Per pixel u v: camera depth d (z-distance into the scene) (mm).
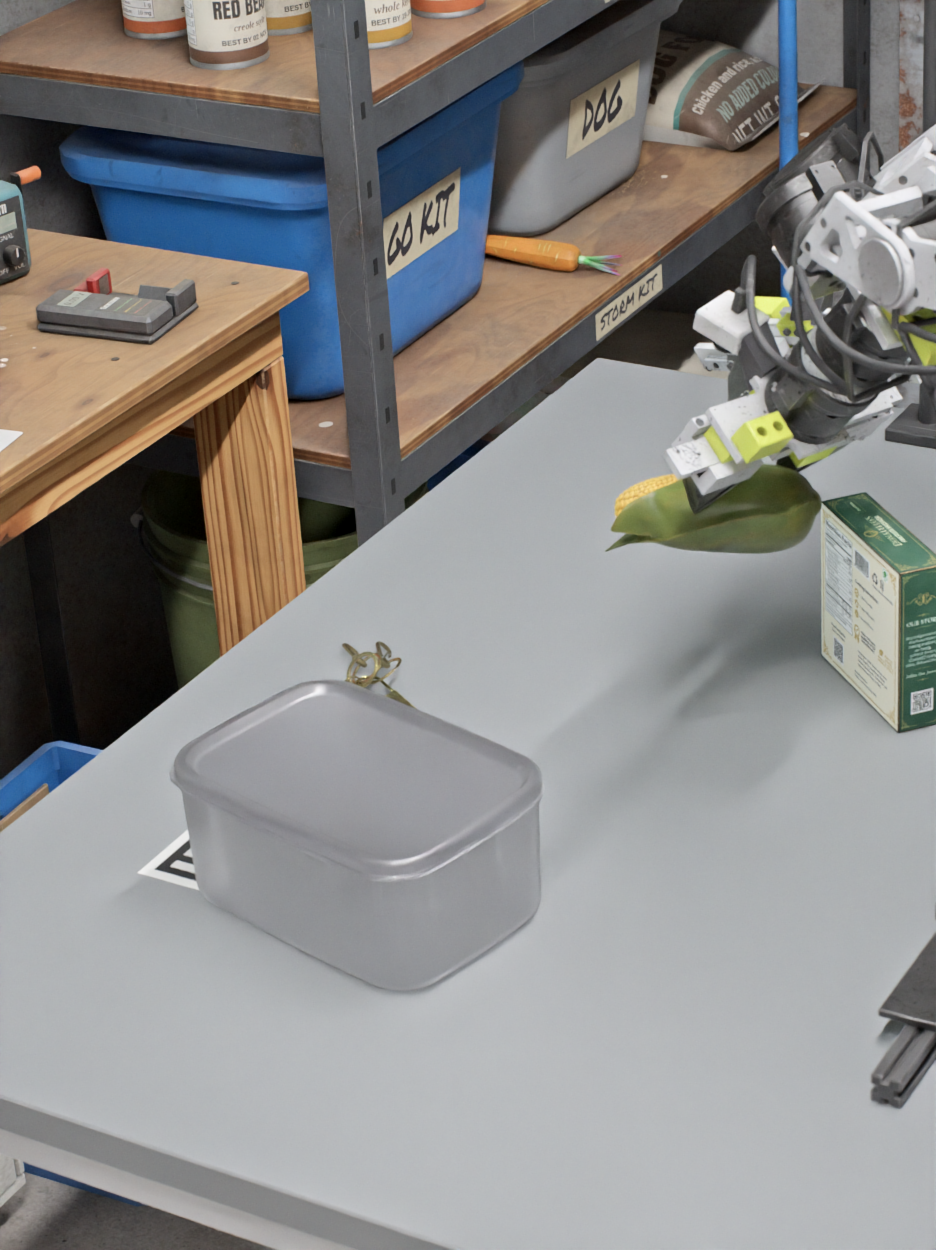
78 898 2002
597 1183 1703
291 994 1887
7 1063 1841
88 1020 1876
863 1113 1744
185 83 2767
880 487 2482
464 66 2847
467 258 3151
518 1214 1683
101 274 2695
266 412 2799
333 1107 1781
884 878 1962
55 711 3231
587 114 3339
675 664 2236
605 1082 1786
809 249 1830
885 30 3729
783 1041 1811
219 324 2658
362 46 2673
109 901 1996
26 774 3054
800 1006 1842
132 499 3388
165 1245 2801
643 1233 1662
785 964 1883
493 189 3320
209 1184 1747
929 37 2398
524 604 2337
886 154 3804
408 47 2822
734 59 3682
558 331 3126
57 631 3173
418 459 2912
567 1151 1730
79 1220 2841
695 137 3588
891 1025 1819
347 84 2669
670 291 4061
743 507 1985
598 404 2668
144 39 2899
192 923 1966
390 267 2994
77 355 2615
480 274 3194
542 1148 1734
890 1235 1647
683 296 4054
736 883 1968
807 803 2050
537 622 2309
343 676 2252
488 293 3218
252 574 2899
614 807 2062
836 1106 1752
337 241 2752
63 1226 2835
